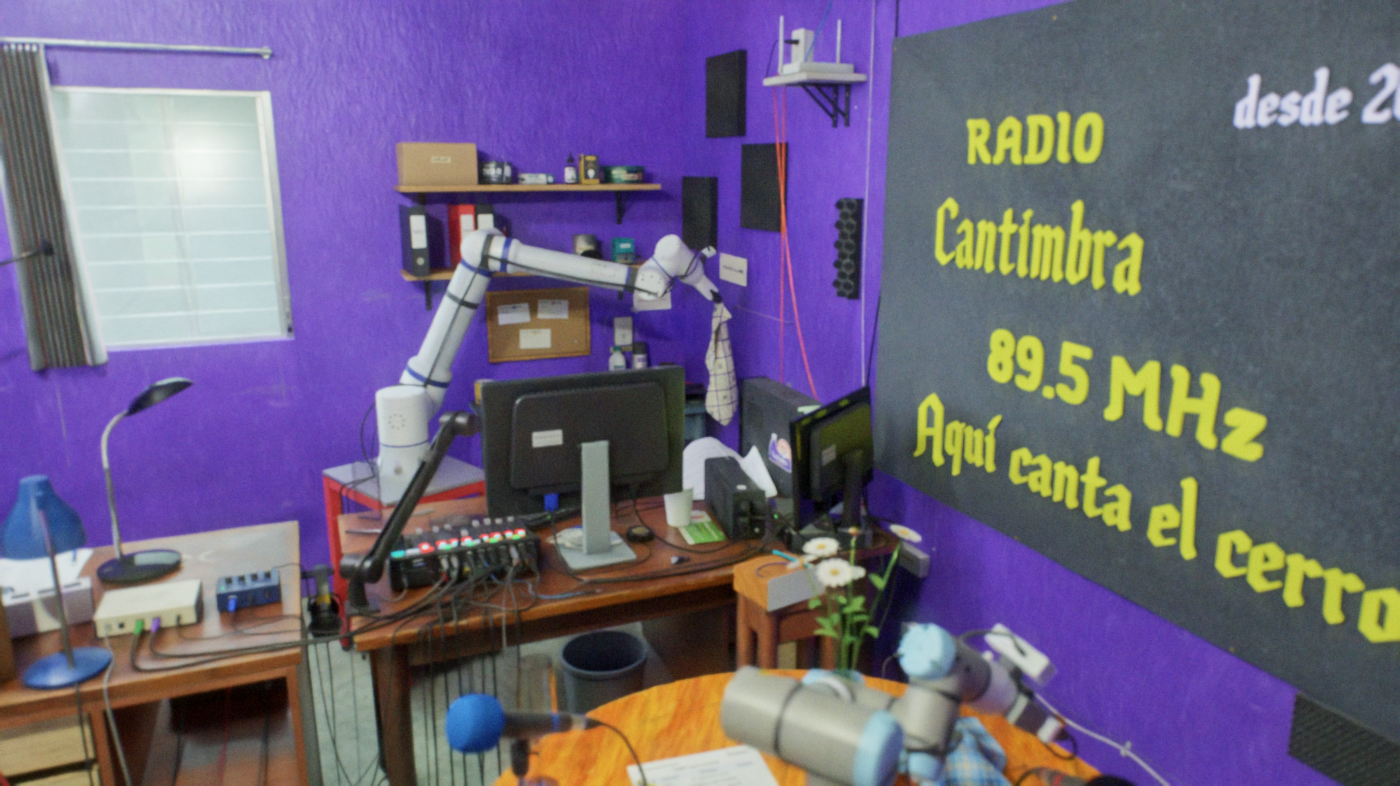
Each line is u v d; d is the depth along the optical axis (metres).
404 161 3.360
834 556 2.332
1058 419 2.082
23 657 1.839
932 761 1.032
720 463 2.607
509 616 2.025
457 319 3.208
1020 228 2.130
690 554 2.330
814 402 2.651
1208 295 1.708
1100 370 1.958
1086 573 2.046
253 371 3.513
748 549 2.338
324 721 2.922
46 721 1.742
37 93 2.999
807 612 2.139
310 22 3.338
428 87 3.536
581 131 3.796
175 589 2.032
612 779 1.476
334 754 2.759
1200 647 1.821
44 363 3.219
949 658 1.060
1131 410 1.893
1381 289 1.433
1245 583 1.691
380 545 2.022
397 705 2.017
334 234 3.520
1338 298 1.493
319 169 3.452
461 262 3.189
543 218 3.813
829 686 1.073
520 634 2.102
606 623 2.182
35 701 1.699
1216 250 1.685
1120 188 1.868
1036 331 2.120
